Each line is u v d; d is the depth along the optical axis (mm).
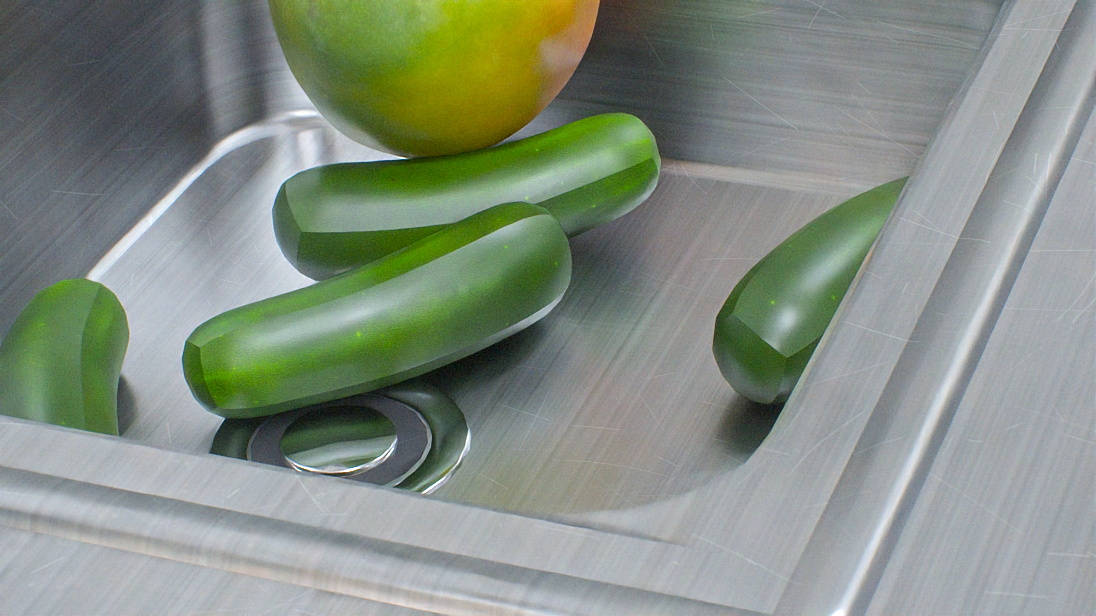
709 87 1084
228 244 1074
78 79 1043
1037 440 638
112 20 1062
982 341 673
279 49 1143
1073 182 739
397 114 991
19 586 613
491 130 1019
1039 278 698
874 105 1061
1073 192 734
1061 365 664
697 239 1057
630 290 1028
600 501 916
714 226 1064
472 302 964
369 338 950
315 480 637
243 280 1050
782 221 1065
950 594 592
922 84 1050
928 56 1043
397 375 962
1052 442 637
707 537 610
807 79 1067
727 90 1082
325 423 958
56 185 1035
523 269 974
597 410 961
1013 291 694
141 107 1088
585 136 1032
